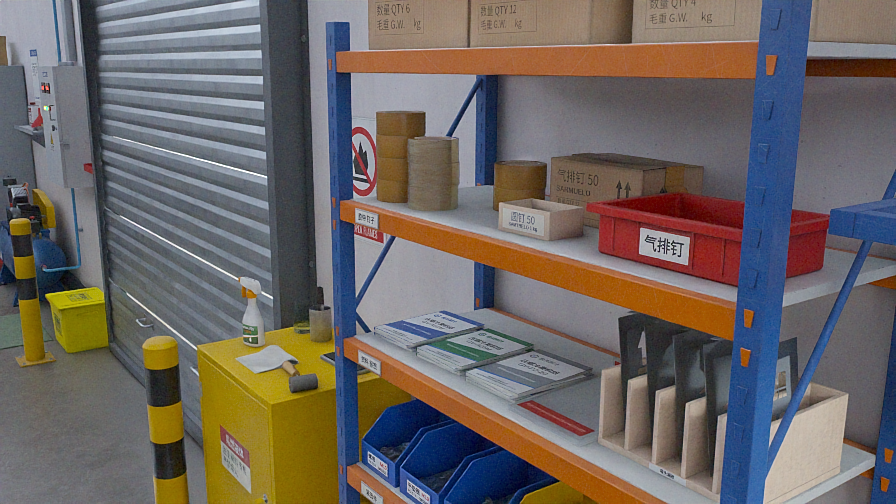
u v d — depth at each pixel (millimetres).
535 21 1332
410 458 1836
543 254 1305
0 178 7266
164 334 4347
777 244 971
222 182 3447
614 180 1453
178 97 3813
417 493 1773
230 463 2606
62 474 3724
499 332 1865
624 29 1270
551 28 1304
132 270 4783
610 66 1131
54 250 6262
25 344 5095
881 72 1244
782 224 969
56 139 5500
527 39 1357
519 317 2055
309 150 2912
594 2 1226
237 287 3424
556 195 1586
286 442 2315
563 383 1592
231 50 3270
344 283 1866
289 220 2957
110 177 4953
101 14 4747
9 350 5337
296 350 2693
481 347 1765
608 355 1781
